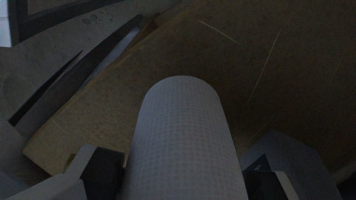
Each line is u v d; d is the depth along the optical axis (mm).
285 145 100
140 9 862
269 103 104
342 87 96
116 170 52
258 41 83
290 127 115
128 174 54
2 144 139
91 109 108
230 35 82
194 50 87
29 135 183
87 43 957
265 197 50
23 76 1067
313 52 84
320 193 78
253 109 106
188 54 88
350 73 90
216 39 84
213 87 98
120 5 848
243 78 95
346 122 114
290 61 88
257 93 100
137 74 94
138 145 62
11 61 997
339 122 113
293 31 79
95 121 113
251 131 116
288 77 94
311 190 76
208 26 80
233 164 55
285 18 76
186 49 87
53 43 947
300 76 93
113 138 121
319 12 72
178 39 84
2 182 165
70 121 114
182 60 90
